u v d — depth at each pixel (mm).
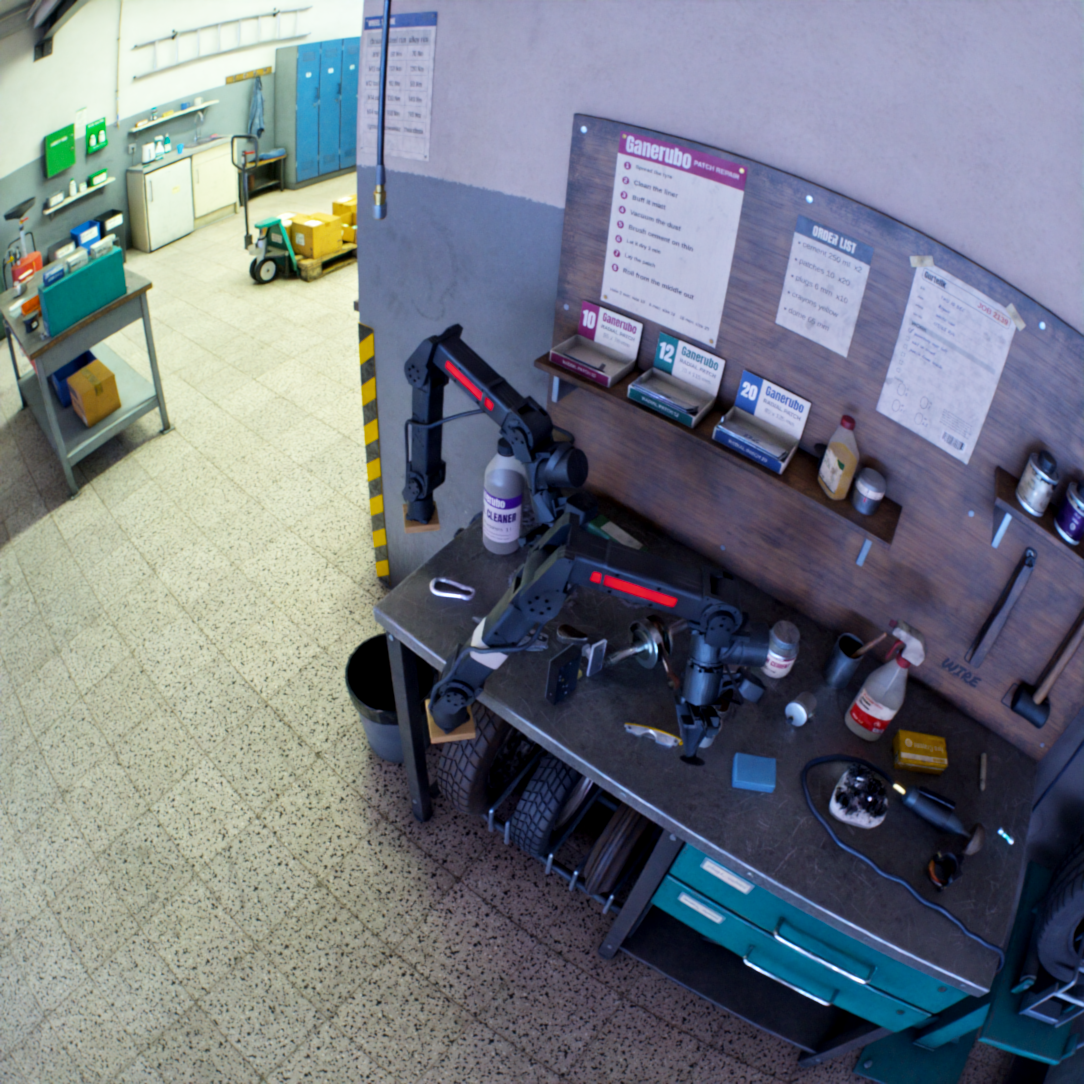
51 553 2516
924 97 764
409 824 1934
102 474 2948
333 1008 1472
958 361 955
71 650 2168
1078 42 461
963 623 1174
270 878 1728
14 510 2689
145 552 2599
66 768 1805
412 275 1716
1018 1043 821
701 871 1135
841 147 923
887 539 1088
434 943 1668
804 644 1384
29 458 3008
